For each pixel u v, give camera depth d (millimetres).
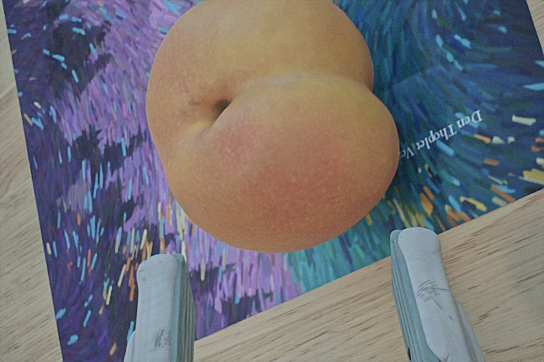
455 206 351
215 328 437
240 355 426
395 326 368
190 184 333
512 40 337
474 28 348
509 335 334
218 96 339
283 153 316
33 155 546
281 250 344
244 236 334
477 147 346
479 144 345
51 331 528
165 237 463
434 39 360
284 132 316
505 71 339
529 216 331
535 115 330
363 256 380
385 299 372
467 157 348
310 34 333
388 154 339
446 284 278
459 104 351
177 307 279
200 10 346
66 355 517
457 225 350
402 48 370
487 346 340
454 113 353
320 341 394
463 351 260
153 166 472
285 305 408
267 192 320
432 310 269
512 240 335
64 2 530
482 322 342
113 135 495
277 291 411
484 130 344
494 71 342
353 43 346
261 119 318
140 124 480
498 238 339
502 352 336
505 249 337
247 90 331
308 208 326
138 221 478
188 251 451
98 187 502
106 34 502
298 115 319
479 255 344
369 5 382
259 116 319
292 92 322
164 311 277
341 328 386
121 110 491
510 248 335
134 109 484
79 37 519
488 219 342
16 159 559
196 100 339
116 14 497
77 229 514
